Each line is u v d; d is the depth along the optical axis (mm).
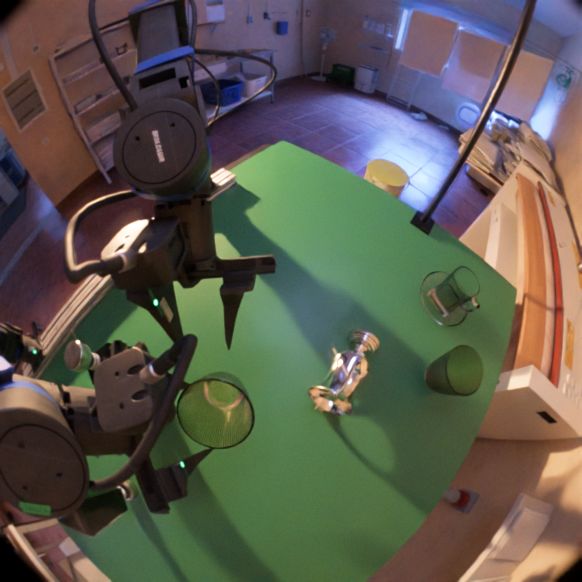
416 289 468
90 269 71
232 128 2428
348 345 389
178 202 173
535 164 808
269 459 307
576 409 259
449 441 317
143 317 407
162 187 116
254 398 356
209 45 1952
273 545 222
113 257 88
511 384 362
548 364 365
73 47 618
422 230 546
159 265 114
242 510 256
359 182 624
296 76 3572
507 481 397
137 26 139
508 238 936
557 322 404
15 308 1162
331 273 476
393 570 394
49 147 1237
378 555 205
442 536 414
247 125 2467
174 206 169
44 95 807
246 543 220
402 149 2396
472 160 1106
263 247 498
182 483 122
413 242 530
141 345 188
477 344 411
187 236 176
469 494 486
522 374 344
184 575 151
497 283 490
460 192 2101
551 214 639
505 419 442
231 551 206
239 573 177
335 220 546
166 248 116
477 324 434
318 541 229
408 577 310
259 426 334
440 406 352
